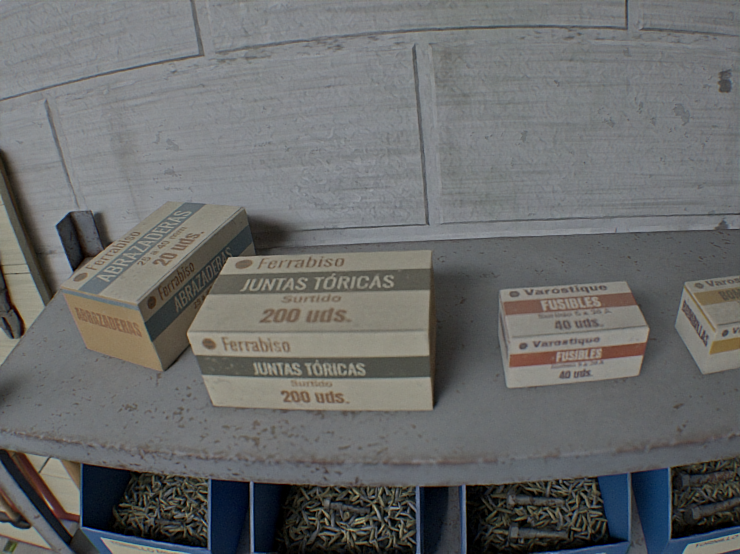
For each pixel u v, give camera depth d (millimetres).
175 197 611
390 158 568
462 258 556
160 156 586
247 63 528
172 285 455
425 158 568
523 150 550
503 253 555
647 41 478
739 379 369
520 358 387
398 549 512
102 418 412
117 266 470
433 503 570
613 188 560
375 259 436
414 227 609
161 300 444
